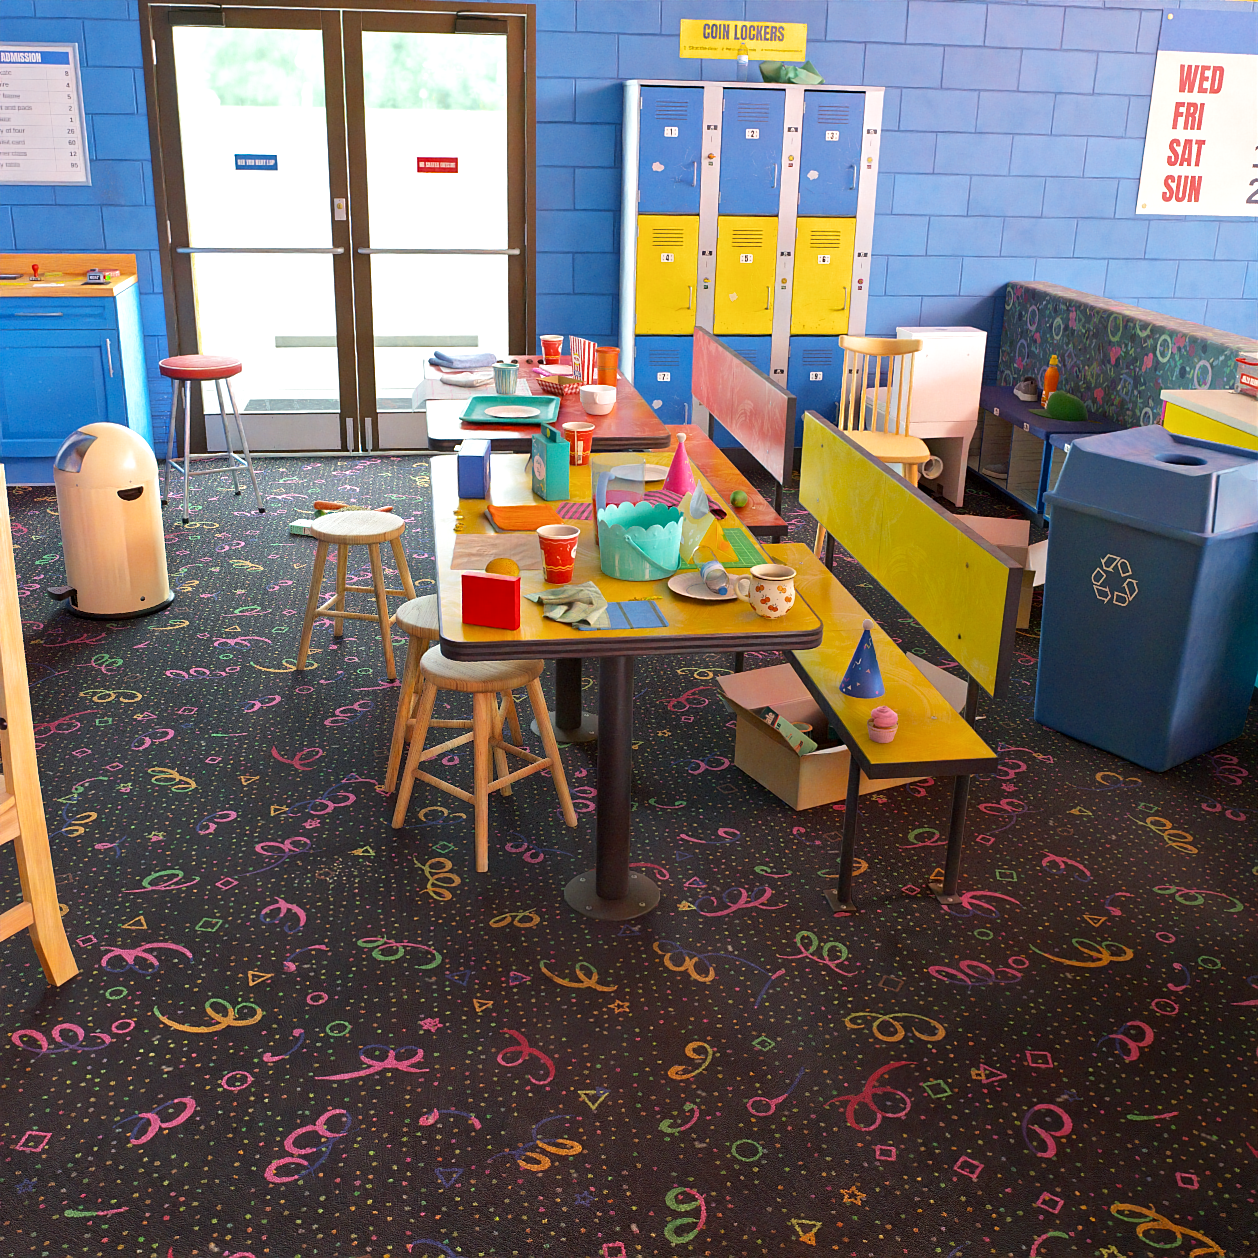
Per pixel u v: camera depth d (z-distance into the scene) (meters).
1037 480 6.336
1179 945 3.001
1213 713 3.857
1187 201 7.218
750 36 6.609
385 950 2.918
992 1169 2.344
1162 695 3.712
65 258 6.470
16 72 6.176
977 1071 2.588
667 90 6.205
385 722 3.999
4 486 2.442
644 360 6.618
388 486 6.479
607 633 2.637
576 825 3.449
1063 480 3.822
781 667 3.902
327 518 4.366
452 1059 2.587
